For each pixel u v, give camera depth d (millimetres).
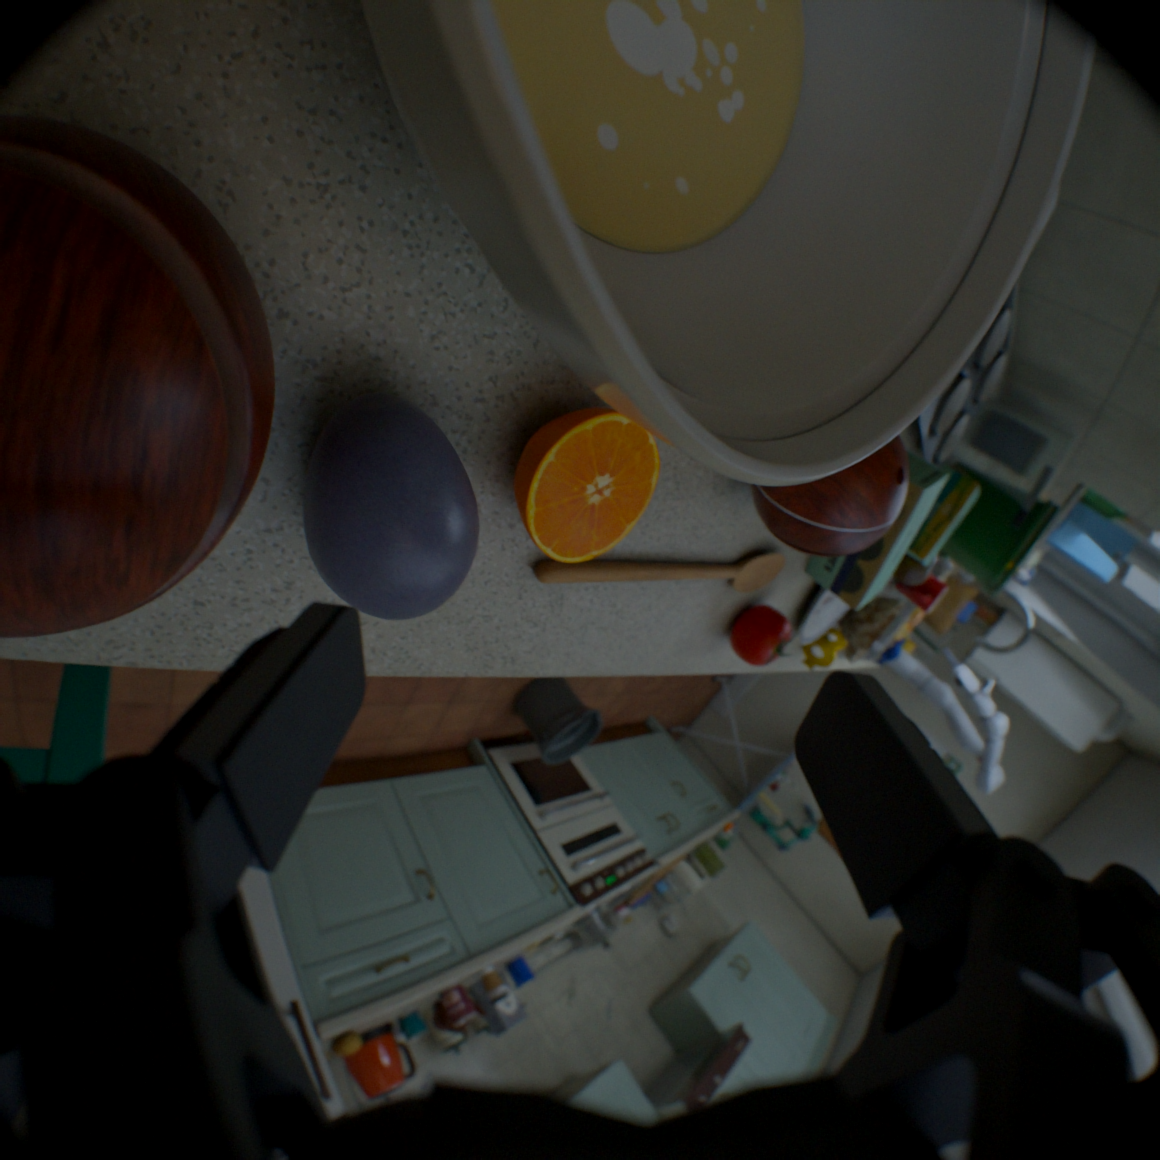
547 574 245
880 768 62
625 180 122
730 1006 1809
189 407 59
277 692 52
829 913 3035
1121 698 1389
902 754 58
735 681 3829
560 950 1959
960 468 596
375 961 1110
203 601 157
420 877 1409
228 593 161
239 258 69
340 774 1634
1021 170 101
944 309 135
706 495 302
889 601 707
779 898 3165
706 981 1882
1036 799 2276
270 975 899
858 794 66
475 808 1789
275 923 1011
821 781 76
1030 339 442
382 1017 1014
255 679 53
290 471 149
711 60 104
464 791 1836
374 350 140
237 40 65
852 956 2850
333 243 113
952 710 1682
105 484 51
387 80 54
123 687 987
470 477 194
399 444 123
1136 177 179
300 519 162
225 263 62
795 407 131
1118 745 1986
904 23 91
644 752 2839
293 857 1222
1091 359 382
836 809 70
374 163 104
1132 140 158
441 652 253
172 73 63
